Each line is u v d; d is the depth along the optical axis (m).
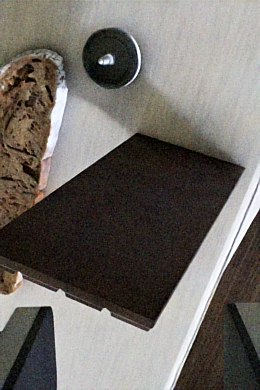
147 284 0.189
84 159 0.349
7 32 0.340
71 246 0.202
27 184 0.357
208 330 1.251
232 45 0.290
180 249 0.215
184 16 0.295
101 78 0.314
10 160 0.356
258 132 0.301
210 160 0.309
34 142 0.344
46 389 0.101
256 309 0.101
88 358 0.406
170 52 0.304
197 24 0.294
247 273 1.164
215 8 0.287
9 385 0.077
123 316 0.177
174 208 0.246
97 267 0.193
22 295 0.410
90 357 0.405
